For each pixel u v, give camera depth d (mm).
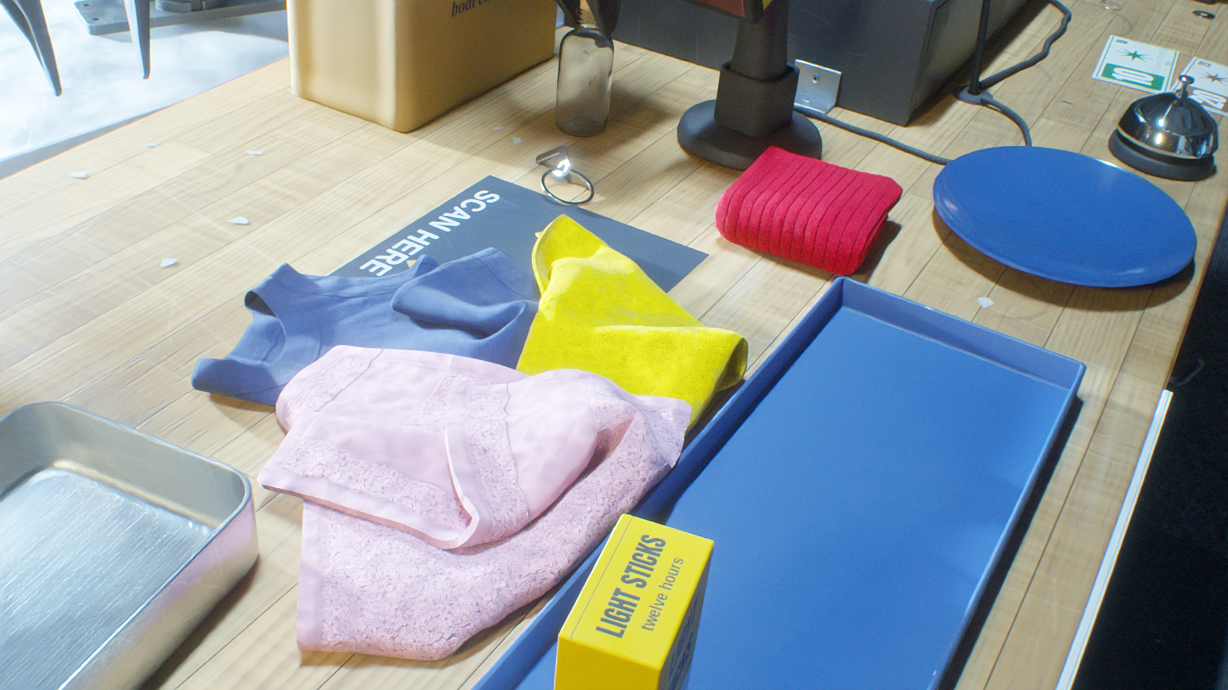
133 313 680
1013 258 800
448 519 536
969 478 616
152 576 518
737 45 866
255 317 683
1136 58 1154
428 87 894
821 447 627
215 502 538
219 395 627
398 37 850
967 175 880
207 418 611
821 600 539
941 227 839
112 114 959
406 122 886
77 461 565
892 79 959
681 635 400
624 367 640
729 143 880
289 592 522
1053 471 630
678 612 393
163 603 467
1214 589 1895
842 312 734
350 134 884
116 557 525
